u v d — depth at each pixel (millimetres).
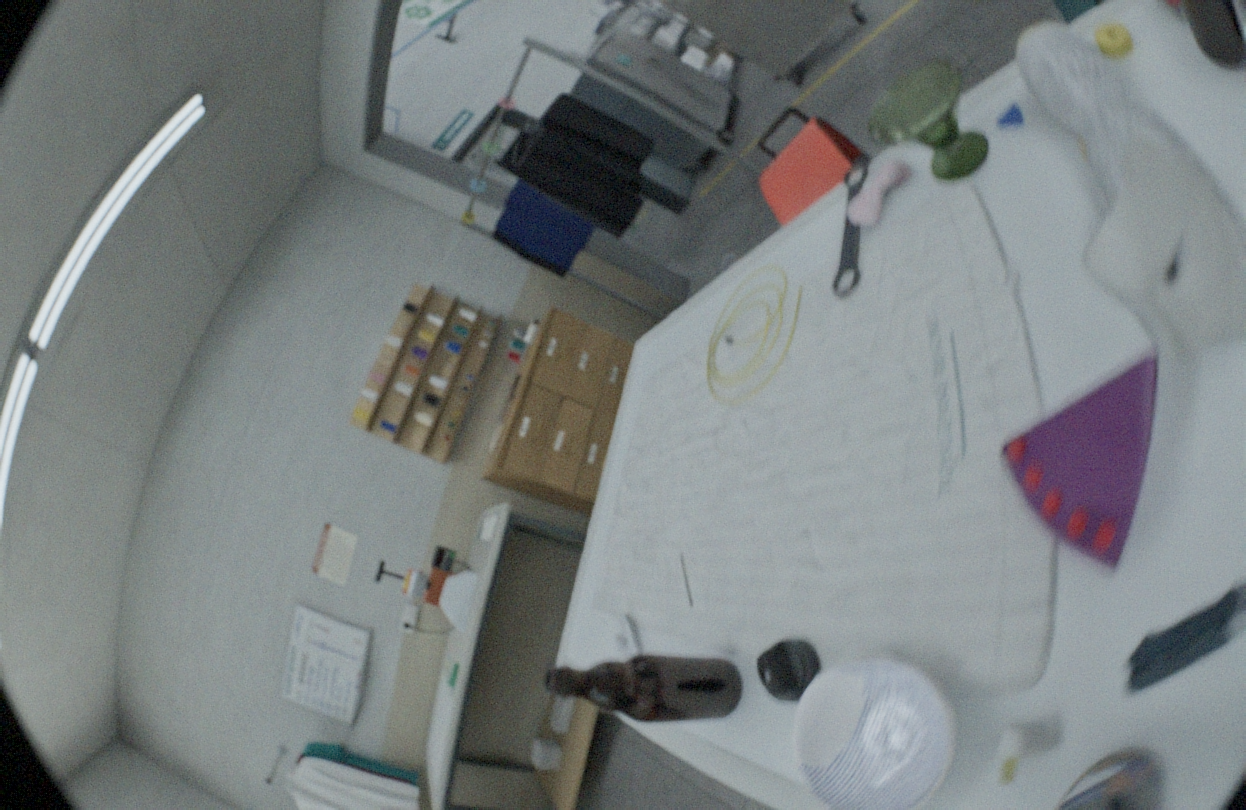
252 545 1724
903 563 320
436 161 2614
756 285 733
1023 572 223
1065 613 182
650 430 868
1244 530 72
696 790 1264
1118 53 177
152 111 697
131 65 440
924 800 167
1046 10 904
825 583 384
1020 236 310
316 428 2120
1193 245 116
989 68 1242
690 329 900
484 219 2900
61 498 627
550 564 2597
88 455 853
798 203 978
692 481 668
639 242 5345
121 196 723
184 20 561
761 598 447
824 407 485
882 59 2029
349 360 2324
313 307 2269
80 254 588
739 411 633
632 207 2137
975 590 251
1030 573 218
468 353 2709
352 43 1622
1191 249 119
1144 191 151
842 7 2243
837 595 365
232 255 1862
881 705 265
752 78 4140
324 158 2447
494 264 2994
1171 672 84
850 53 2404
